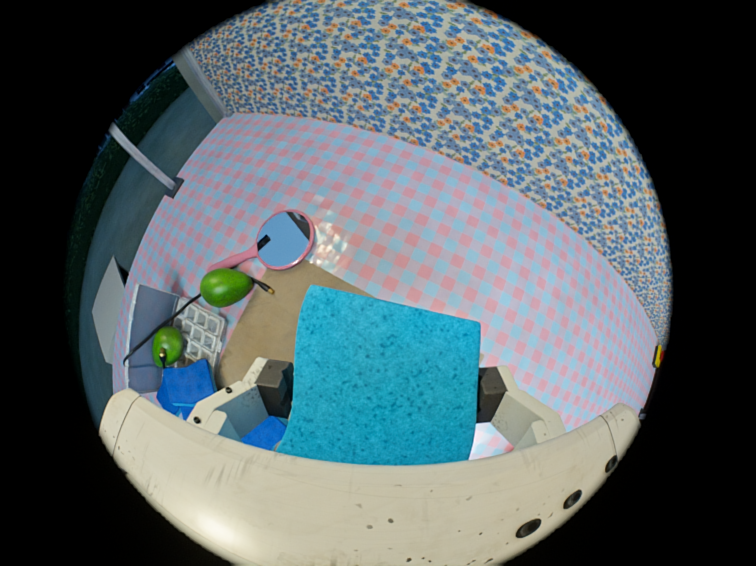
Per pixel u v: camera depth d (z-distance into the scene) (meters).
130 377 0.284
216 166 0.513
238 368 0.411
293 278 0.433
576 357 0.358
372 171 0.462
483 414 0.081
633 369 0.310
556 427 0.054
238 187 0.487
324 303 0.092
